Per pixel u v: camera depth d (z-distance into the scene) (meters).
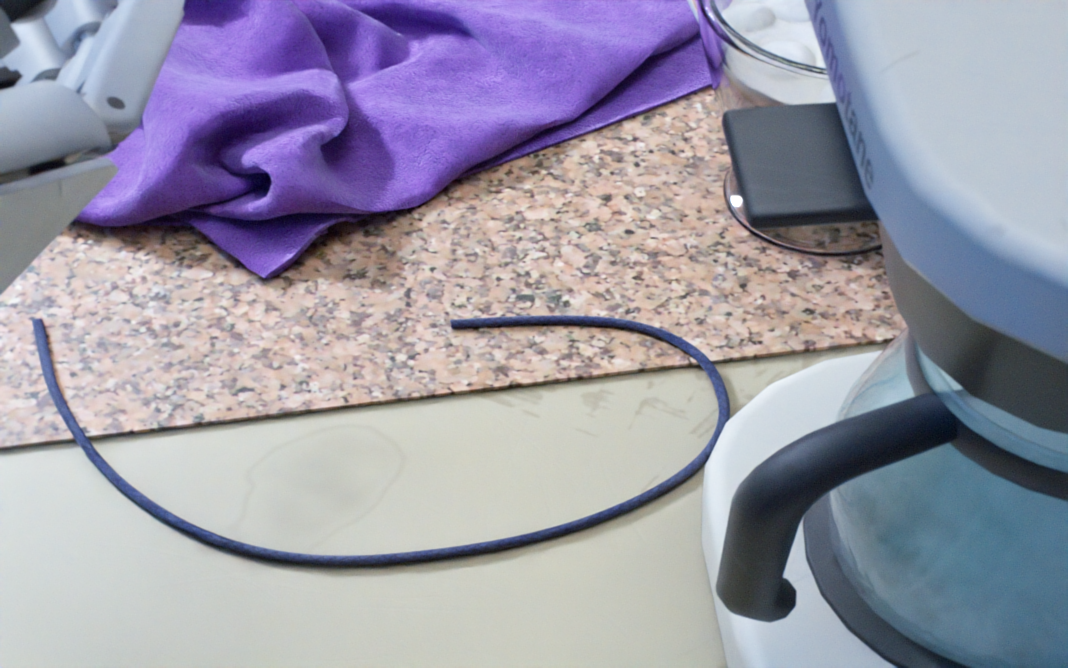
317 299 0.681
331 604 0.603
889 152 0.364
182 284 0.687
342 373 0.659
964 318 0.399
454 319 0.669
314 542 0.618
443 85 0.737
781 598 0.516
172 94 0.693
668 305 0.676
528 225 0.702
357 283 0.686
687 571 0.608
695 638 0.593
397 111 0.720
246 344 0.669
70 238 0.703
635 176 0.717
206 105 0.685
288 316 0.676
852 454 0.462
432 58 0.744
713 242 0.694
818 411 0.602
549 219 0.703
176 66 0.720
